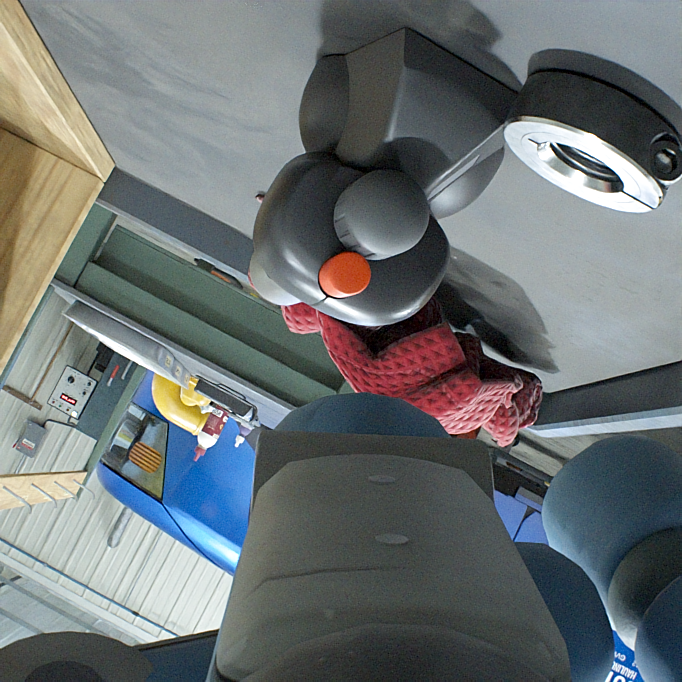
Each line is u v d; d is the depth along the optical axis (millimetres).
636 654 146
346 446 105
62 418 10297
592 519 163
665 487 159
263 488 97
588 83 234
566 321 451
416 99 261
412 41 258
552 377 576
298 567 69
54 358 10252
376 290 279
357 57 285
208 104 408
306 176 275
